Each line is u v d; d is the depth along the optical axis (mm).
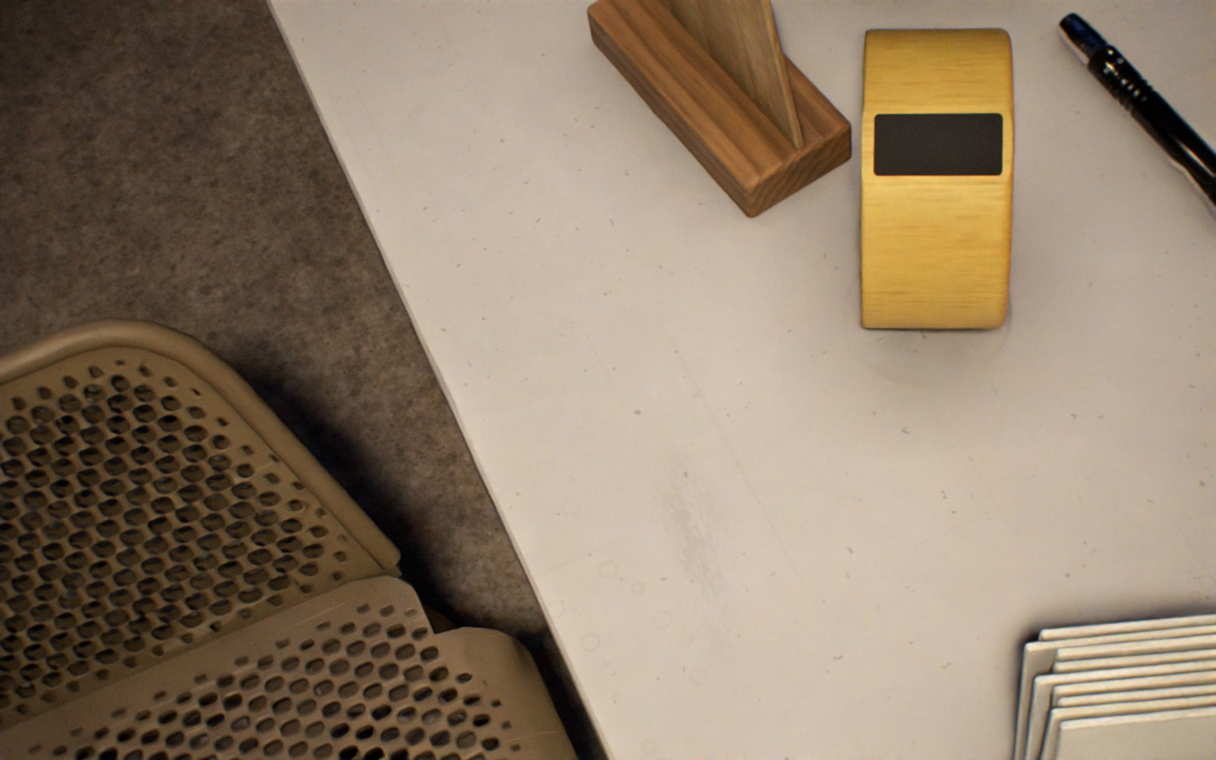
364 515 1090
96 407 1734
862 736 730
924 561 762
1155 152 842
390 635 1110
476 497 1648
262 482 1053
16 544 1024
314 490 1064
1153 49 868
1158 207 828
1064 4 886
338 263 1780
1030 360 799
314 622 1104
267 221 1812
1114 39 873
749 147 837
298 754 1077
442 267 854
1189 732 603
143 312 1778
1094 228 826
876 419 794
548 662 1569
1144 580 748
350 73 912
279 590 1100
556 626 766
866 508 775
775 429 797
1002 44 744
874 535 769
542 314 836
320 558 1097
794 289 828
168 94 1899
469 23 919
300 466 1050
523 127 886
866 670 743
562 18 914
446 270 853
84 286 1799
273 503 1073
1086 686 601
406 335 1734
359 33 924
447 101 898
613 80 893
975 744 724
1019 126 856
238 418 1024
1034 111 859
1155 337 798
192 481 1686
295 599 1108
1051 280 817
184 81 1905
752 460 791
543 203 864
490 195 870
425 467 1668
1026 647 612
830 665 745
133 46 1934
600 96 890
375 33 923
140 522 1051
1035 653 612
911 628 749
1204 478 765
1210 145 840
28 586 1051
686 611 763
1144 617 741
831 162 848
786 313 823
